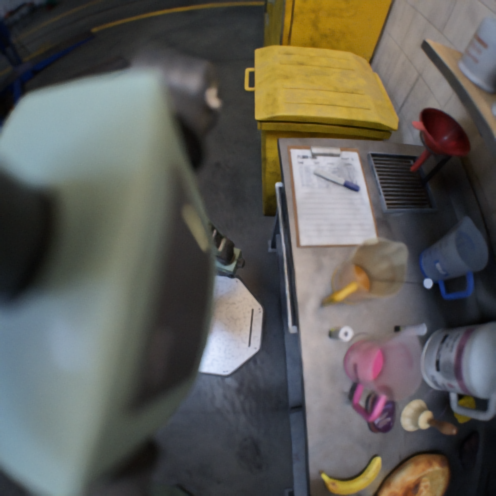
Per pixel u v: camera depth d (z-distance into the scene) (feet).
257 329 3.820
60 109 0.479
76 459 0.250
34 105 0.496
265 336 4.595
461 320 1.852
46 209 0.363
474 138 1.867
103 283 0.344
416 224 2.152
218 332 3.789
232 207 5.452
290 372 3.643
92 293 0.338
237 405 4.153
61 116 0.469
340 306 1.899
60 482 0.225
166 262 0.509
